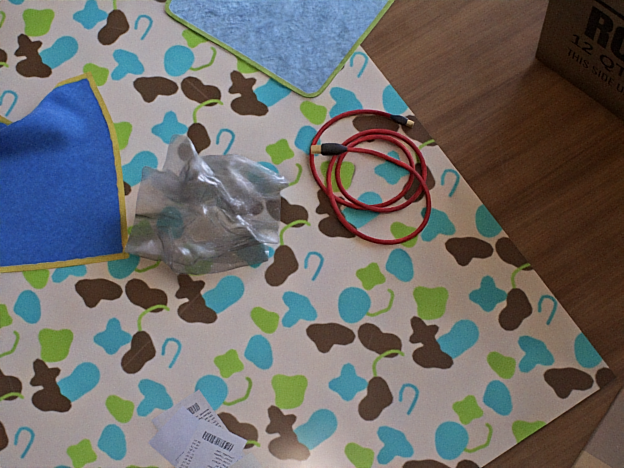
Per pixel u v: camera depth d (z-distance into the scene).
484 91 1.925
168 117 1.913
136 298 1.819
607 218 1.855
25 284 1.827
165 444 1.747
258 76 1.934
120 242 1.846
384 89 1.925
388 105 1.916
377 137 1.892
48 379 1.780
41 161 1.890
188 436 1.750
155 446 1.747
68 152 1.894
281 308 1.812
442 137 1.900
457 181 1.874
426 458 1.738
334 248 1.841
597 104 1.916
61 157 1.891
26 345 1.797
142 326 1.805
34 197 1.871
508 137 1.899
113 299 1.819
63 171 1.884
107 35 1.960
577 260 1.834
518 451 1.743
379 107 1.915
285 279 1.826
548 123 1.906
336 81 1.930
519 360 1.783
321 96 1.922
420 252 1.837
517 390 1.768
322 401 1.766
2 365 1.788
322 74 1.931
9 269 1.833
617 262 1.832
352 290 1.819
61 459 1.743
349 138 1.892
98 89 1.928
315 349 1.791
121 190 1.873
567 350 1.787
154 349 1.793
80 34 1.962
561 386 1.770
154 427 1.756
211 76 1.935
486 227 1.849
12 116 1.916
